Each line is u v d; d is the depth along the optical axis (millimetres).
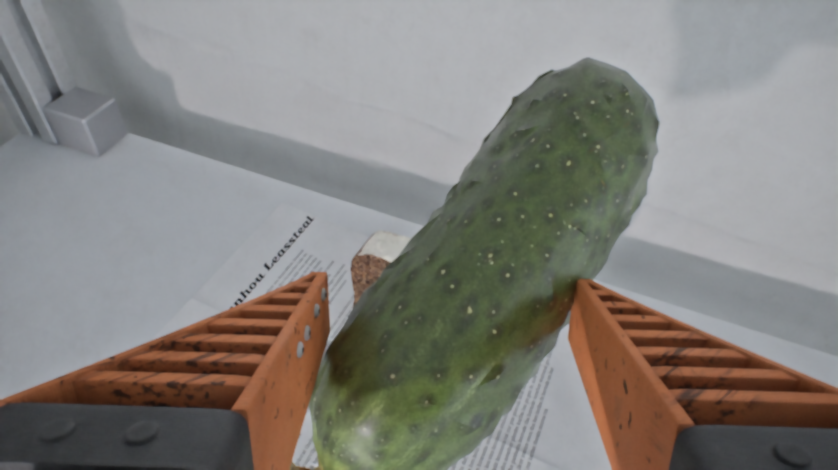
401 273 142
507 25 374
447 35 393
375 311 136
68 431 78
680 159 401
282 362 103
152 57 498
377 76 435
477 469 308
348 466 128
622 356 107
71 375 92
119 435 78
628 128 149
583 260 142
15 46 404
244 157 550
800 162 374
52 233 400
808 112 350
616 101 152
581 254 141
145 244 399
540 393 343
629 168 149
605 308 125
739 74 348
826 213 393
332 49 431
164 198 432
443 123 445
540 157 145
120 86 537
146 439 77
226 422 81
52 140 460
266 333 114
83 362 334
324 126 488
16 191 425
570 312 150
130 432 78
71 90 457
